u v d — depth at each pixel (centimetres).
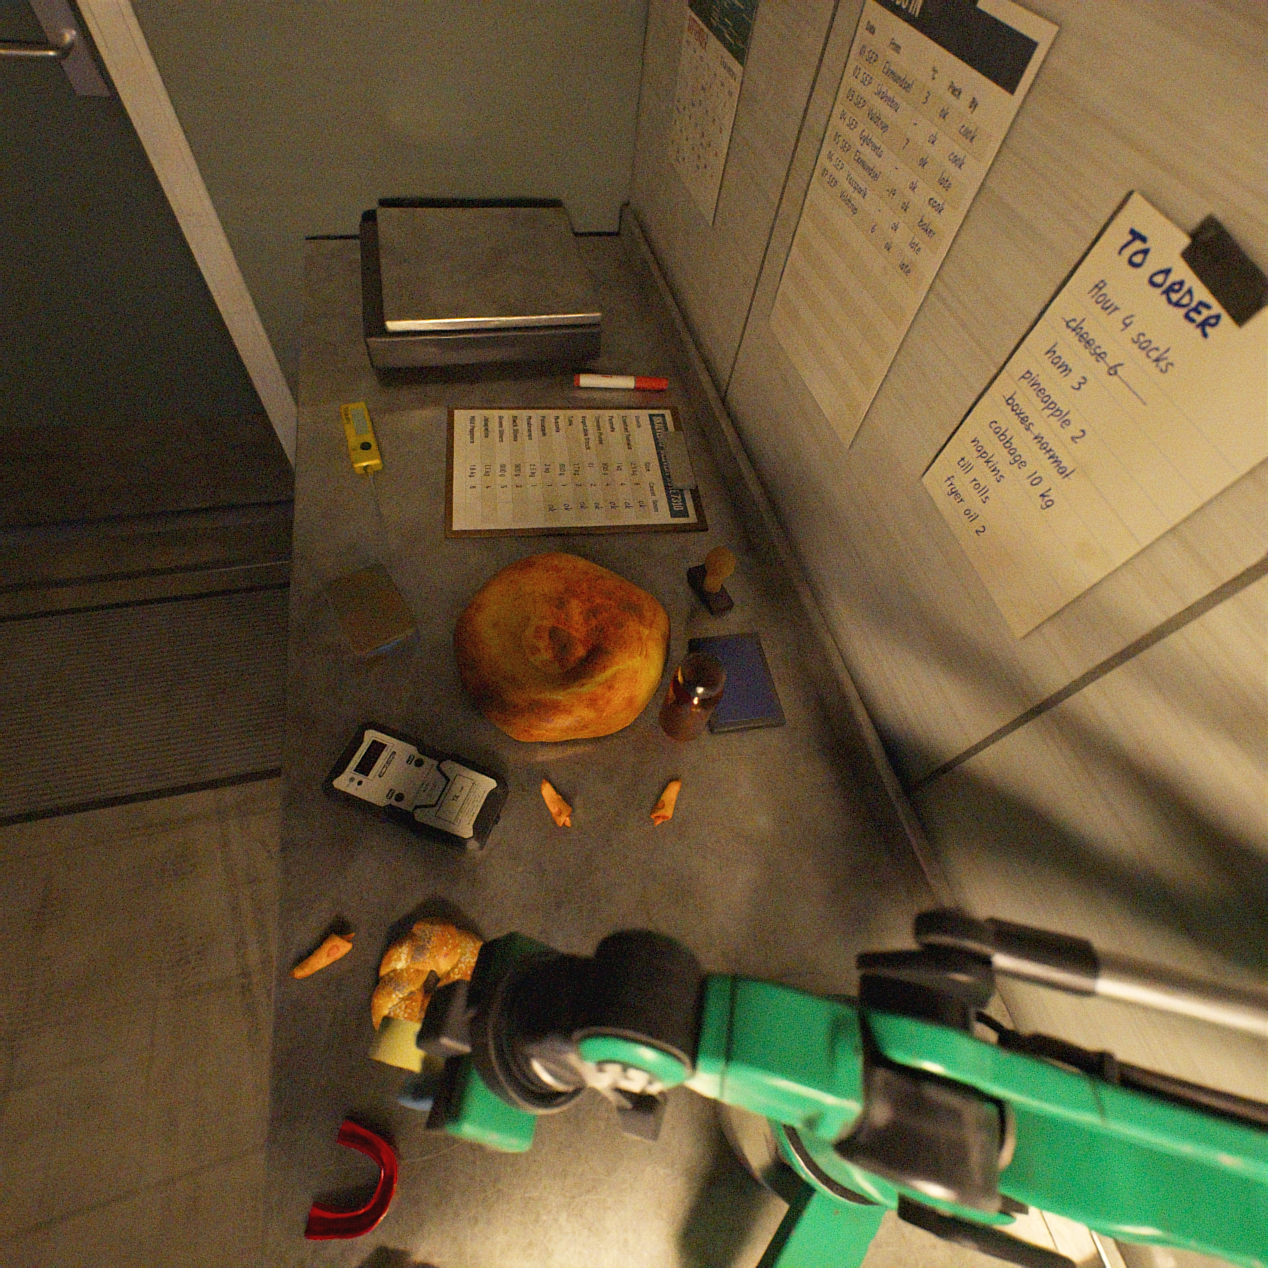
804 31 56.6
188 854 130.9
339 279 97.5
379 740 56.8
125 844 130.6
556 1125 45.5
